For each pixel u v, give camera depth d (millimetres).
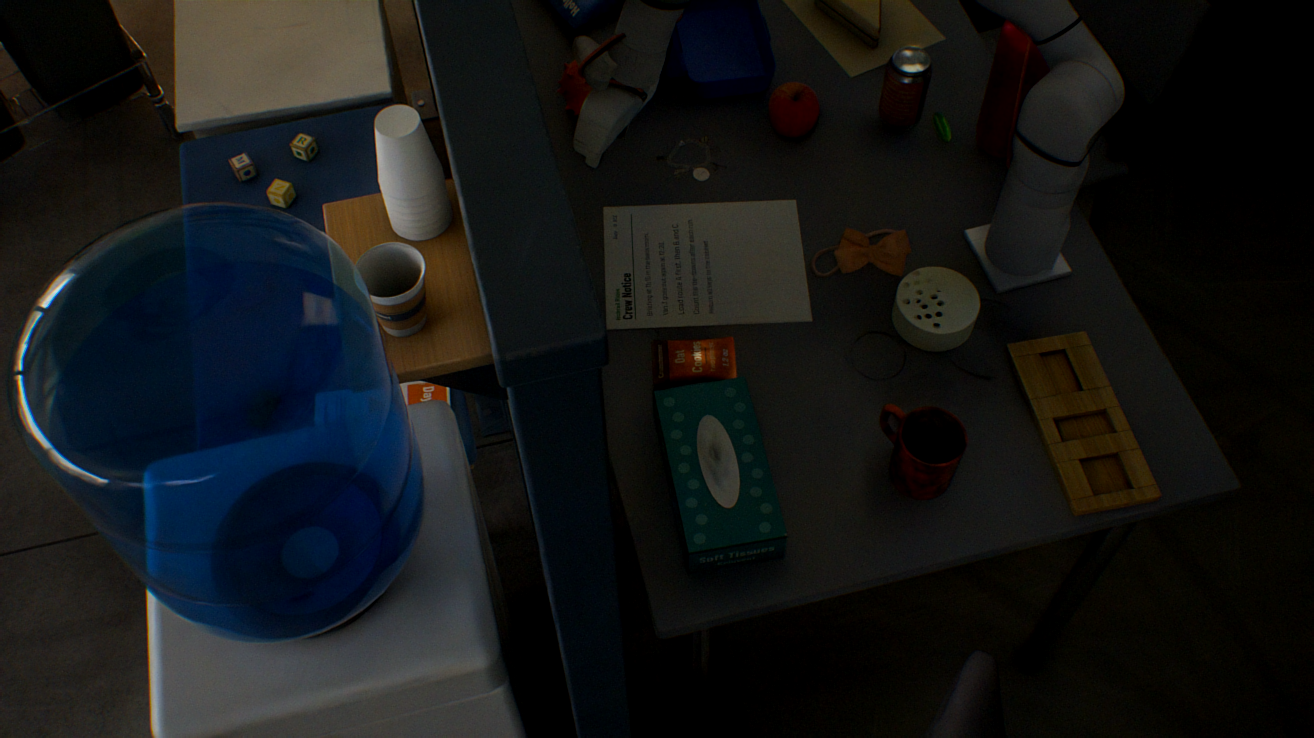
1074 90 1470
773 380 1655
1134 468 1560
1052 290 1732
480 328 1377
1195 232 2720
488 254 793
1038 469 1578
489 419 2470
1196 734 2118
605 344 764
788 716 2142
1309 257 2679
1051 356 1665
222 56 2423
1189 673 2177
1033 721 2133
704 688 1835
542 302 772
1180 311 2604
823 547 1521
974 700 1421
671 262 1764
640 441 1606
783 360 1673
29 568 2309
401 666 1187
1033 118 1517
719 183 1847
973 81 1959
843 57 1990
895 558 1512
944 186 1839
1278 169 2818
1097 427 1604
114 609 2262
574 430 844
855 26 2001
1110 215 2749
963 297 1669
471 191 822
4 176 2845
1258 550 2304
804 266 1758
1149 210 2756
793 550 1519
